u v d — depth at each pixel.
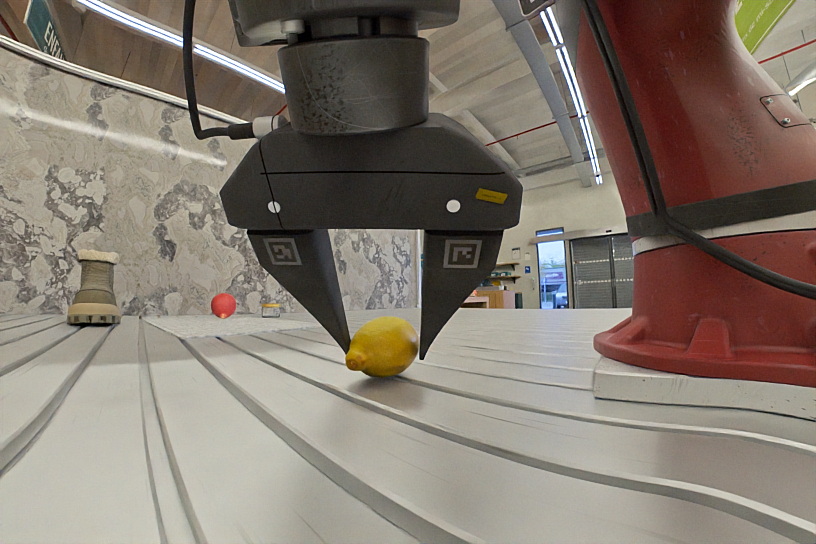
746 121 0.120
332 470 0.104
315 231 0.143
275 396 0.172
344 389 0.191
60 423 0.095
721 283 0.127
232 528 0.061
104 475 0.070
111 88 0.687
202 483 0.079
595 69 0.185
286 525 0.065
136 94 0.747
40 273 0.557
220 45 3.228
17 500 0.055
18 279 0.519
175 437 0.107
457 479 0.089
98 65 3.091
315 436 0.121
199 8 2.600
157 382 0.178
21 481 0.061
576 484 0.078
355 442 0.117
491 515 0.069
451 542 0.065
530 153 6.485
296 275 0.158
